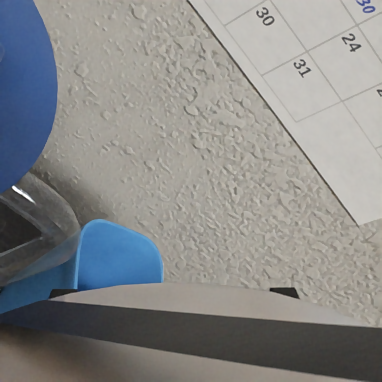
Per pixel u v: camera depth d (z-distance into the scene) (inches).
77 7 15.66
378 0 12.76
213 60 15.29
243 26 14.24
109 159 18.69
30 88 8.70
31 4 9.23
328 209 17.00
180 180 18.23
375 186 15.77
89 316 2.23
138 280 16.06
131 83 16.61
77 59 16.71
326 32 13.63
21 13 8.99
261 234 18.47
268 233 18.35
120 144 18.15
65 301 2.78
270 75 14.81
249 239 18.78
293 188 16.96
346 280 18.46
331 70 14.17
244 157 16.88
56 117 18.35
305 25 13.69
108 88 16.98
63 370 2.18
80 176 19.60
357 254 17.66
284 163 16.54
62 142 18.92
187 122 16.79
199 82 15.85
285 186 17.02
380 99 14.19
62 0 15.67
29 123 8.51
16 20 8.88
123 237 15.55
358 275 18.16
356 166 15.59
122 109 17.29
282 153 16.35
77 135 18.51
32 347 2.38
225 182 17.68
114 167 18.83
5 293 16.29
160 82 16.26
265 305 2.69
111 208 20.05
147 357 2.21
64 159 19.36
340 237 17.48
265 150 16.49
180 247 20.08
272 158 16.57
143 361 2.19
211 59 15.30
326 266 18.38
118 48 16.03
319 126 15.23
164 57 15.73
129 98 16.95
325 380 2.19
